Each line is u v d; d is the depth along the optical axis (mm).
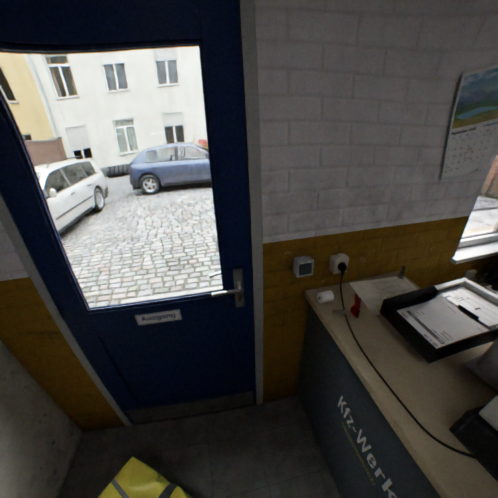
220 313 1081
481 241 1367
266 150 793
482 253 1268
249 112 726
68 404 1196
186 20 578
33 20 523
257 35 622
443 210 1074
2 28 521
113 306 974
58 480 1099
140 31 569
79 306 926
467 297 1117
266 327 1173
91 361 1077
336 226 986
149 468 976
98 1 528
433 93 794
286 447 1252
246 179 831
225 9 581
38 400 1061
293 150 809
